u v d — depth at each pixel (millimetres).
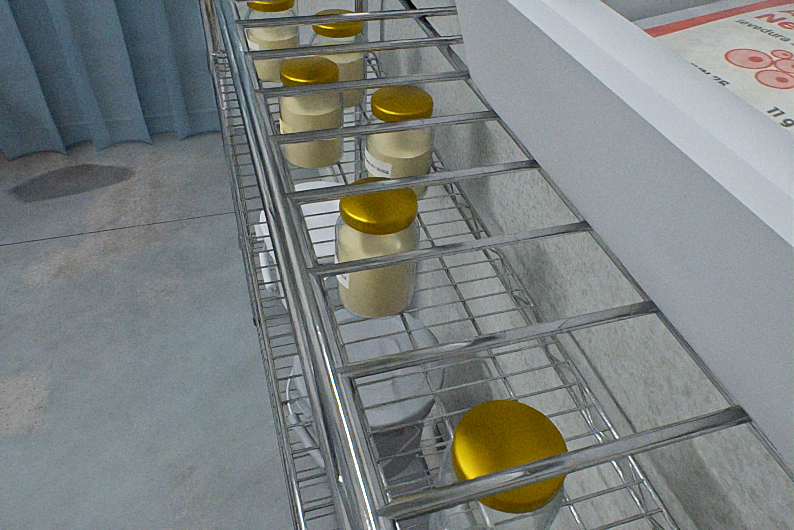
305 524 465
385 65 1148
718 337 95
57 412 1336
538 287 705
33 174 1967
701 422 100
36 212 1829
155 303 1585
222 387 1405
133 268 1675
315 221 1085
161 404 1364
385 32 1112
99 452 1272
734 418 101
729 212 81
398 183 146
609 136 106
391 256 126
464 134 838
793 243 61
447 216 961
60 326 1513
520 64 133
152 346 1482
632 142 99
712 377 113
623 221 112
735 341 91
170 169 2025
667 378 509
